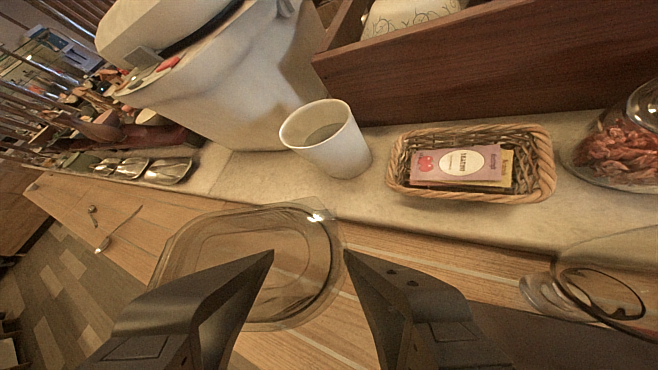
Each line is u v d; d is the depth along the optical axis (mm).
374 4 203
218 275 76
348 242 288
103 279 1780
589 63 160
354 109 279
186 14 176
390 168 217
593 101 192
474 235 193
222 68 196
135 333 51
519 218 184
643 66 155
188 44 220
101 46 238
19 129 3089
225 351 72
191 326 52
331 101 217
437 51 176
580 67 165
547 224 174
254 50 227
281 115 282
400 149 234
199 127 318
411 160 254
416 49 178
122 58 246
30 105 1437
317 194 294
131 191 694
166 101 241
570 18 135
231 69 205
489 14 142
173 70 186
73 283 1960
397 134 287
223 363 72
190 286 65
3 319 2195
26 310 2085
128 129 650
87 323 1572
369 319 89
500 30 150
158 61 220
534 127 178
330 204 276
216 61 189
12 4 2930
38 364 1572
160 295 58
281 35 260
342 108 216
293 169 341
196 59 181
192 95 222
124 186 742
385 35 181
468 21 149
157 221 528
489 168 186
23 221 2852
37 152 1450
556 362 143
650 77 161
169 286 64
